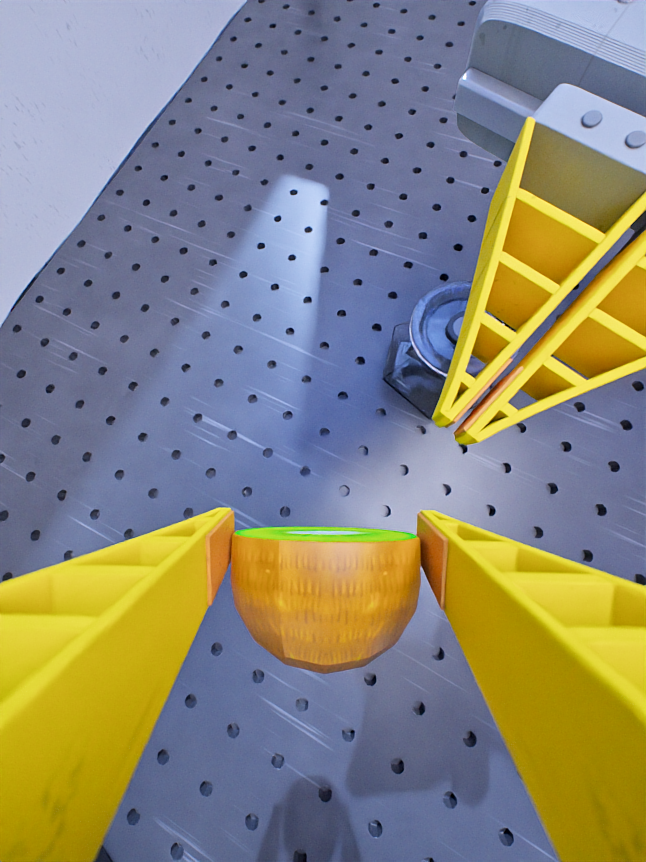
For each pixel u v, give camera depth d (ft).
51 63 1.344
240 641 1.139
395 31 1.841
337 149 1.661
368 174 1.608
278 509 1.240
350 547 0.248
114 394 1.408
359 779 1.022
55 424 1.393
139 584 0.179
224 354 1.419
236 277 1.514
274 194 1.618
